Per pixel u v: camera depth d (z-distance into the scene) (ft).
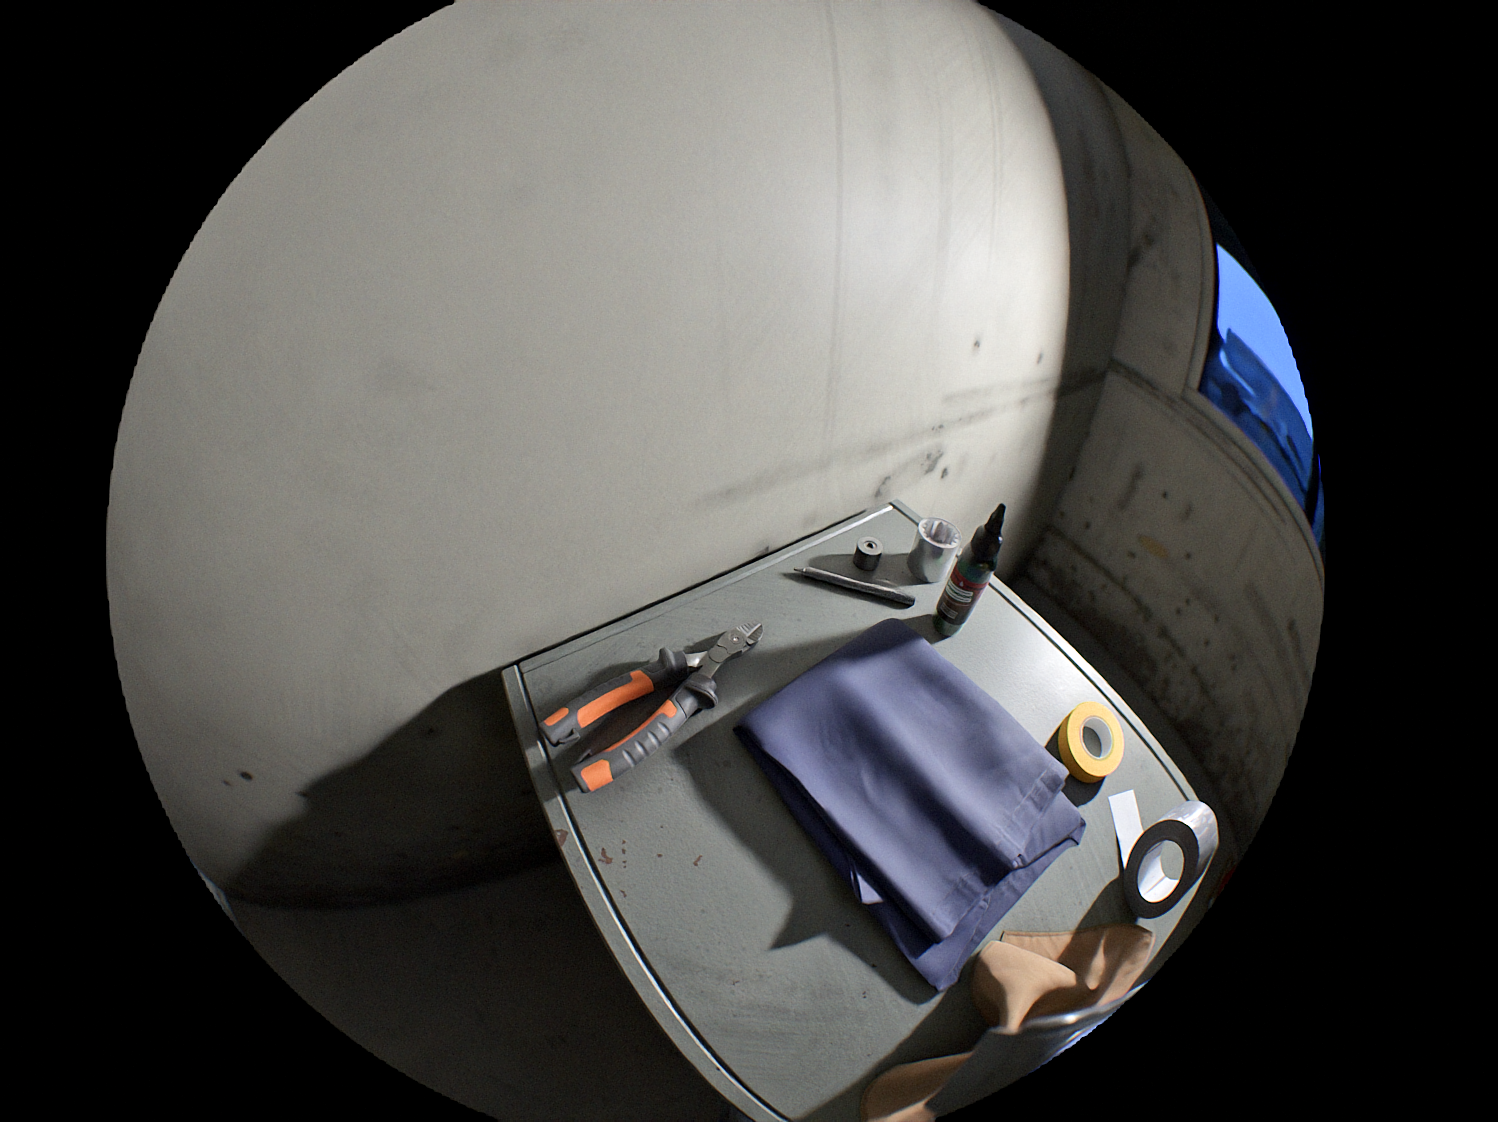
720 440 1.126
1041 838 0.659
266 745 0.798
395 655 0.968
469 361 0.694
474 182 0.477
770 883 0.713
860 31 0.425
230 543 0.525
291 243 0.323
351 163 0.297
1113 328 2.220
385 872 1.640
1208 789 1.723
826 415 1.260
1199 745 2.091
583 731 0.986
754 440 1.183
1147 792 0.636
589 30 0.312
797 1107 0.252
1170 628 2.580
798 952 0.591
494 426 0.802
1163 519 2.490
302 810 1.026
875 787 0.820
